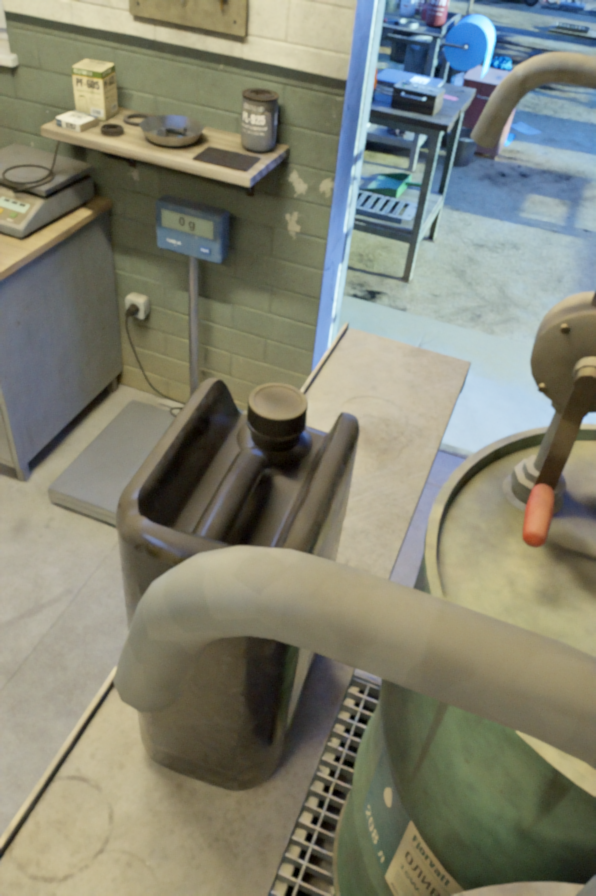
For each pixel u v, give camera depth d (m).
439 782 0.839
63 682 1.920
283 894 1.372
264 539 0.476
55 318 2.294
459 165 4.940
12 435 2.271
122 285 2.569
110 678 0.658
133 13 1.961
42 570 2.180
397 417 0.986
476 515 0.901
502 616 0.790
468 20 4.334
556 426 0.854
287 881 1.378
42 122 2.290
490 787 0.751
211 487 0.507
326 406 0.991
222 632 0.199
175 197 2.194
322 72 1.893
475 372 3.147
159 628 0.210
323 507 0.453
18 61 2.194
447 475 2.644
